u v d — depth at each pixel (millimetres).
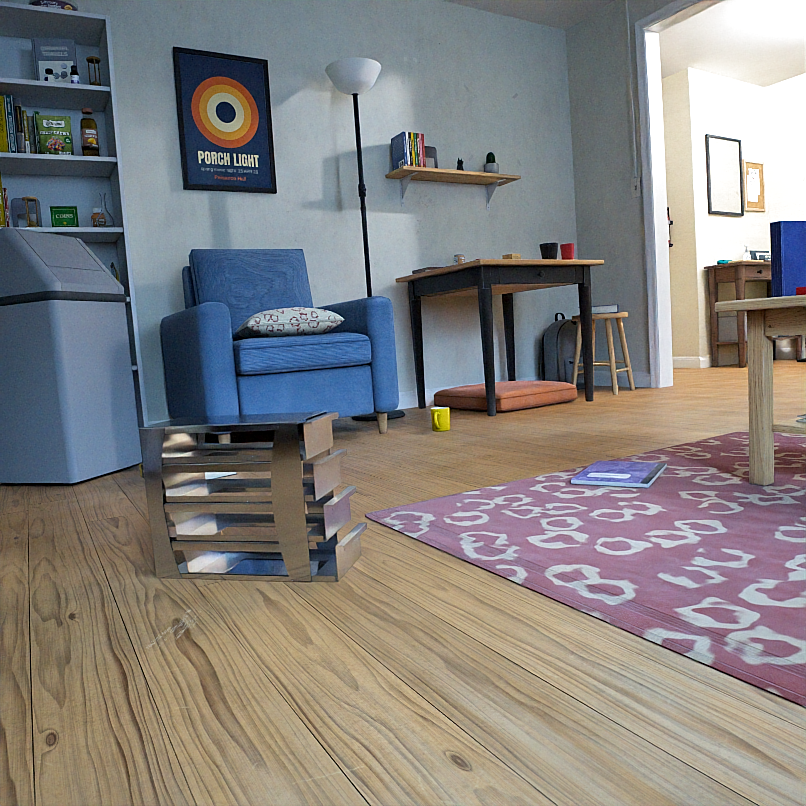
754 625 826
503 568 1105
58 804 580
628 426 2535
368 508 1578
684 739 617
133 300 2713
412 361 3759
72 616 1023
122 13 2886
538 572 1072
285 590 1082
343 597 1037
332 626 932
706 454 1892
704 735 620
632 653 792
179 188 3063
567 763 597
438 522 1402
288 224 3343
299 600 1036
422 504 1565
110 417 2237
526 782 576
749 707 658
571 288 4345
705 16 4085
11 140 2507
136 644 910
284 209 3328
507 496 1582
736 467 1701
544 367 4159
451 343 3887
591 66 4057
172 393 2906
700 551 1108
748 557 1062
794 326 1400
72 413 2072
